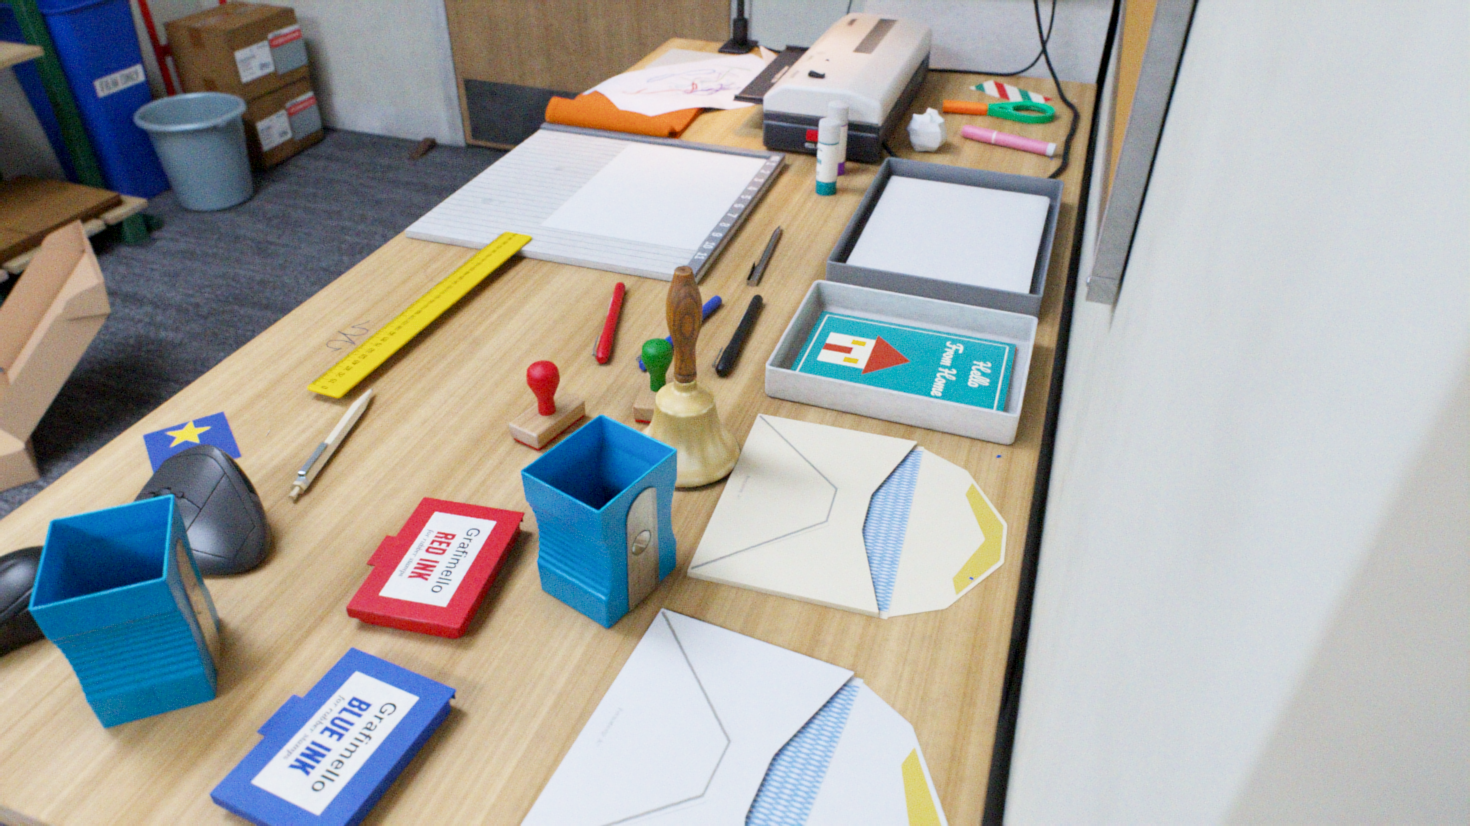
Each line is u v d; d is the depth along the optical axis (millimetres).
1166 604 227
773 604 651
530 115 3168
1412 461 110
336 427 786
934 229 1071
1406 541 116
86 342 1866
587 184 1168
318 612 643
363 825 523
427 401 832
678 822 521
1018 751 547
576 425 807
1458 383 104
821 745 564
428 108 3294
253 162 3127
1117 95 739
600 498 680
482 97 3190
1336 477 133
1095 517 410
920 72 1436
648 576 646
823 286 945
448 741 565
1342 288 147
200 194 2851
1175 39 440
